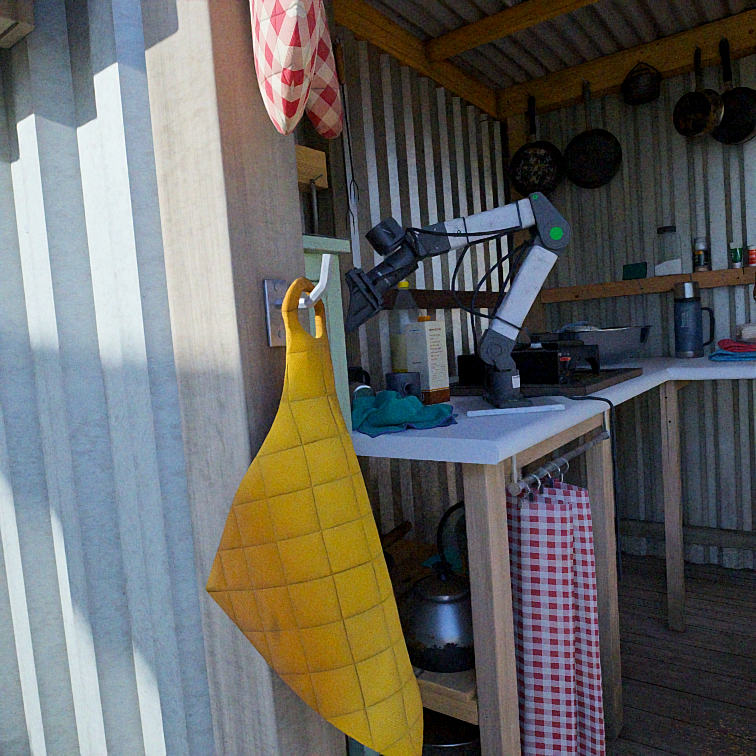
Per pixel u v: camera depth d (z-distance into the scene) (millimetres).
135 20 426
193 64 382
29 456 600
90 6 437
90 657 536
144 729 543
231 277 382
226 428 398
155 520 453
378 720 365
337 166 1741
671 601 2073
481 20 2153
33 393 598
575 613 1149
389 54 2120
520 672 1144
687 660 1892
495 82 2703
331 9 1733
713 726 1577
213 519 416
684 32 2314
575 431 1346
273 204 410
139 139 431
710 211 2409
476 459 971
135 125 429
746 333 2098
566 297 2740
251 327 392
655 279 2514
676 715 1634
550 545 1062
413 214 2254
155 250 437
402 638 395
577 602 1144
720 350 2091
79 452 521
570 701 1075
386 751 364
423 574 1593
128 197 432
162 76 401
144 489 457
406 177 2189
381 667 371
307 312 434
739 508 2465
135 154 430
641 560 2703
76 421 519
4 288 587
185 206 400
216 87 374
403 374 1383
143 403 447
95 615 530
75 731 623
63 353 514
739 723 1579
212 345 398
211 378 402
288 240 420
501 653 1032
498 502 1033
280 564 374
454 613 1136
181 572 452
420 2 2035
